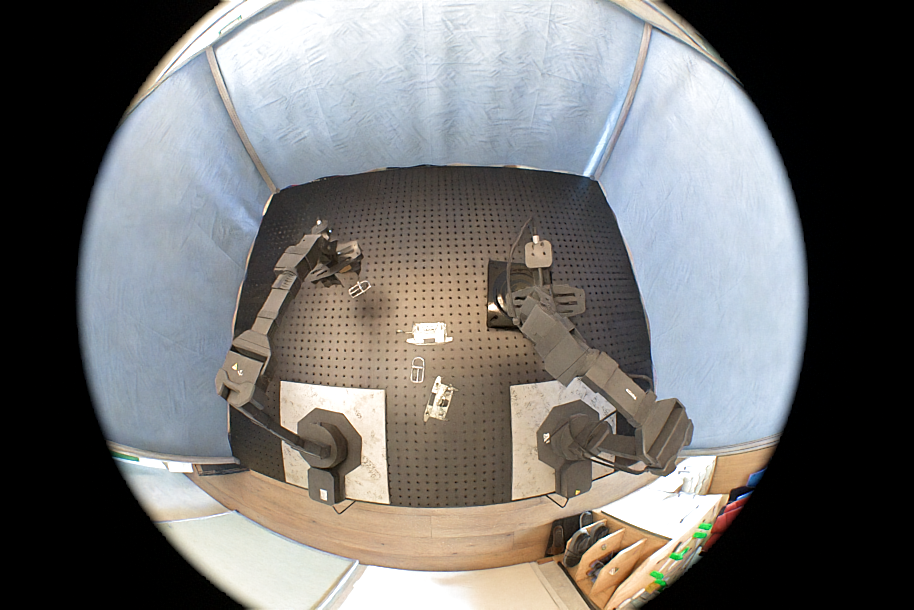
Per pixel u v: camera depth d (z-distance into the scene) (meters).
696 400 0.430
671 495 0.621
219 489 0.976
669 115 0.403
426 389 0.710
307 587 0.415
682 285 0.561
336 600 0.401
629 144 0.705
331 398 0.686
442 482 0.606
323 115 0.729
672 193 0.544
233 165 0.689
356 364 0.737
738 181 0.211
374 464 0.615
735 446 0.162
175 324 0.456
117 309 0.181
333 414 0.660
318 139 0.838
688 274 0.527
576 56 0.477
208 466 0.857
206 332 0.612
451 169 1.016
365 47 0.500
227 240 0.742
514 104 0.737
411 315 0.790
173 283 0.455
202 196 0.552
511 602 0.458
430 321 0.782
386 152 0.957
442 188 0.974
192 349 0.535
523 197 0.955
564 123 0.776
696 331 0.477
